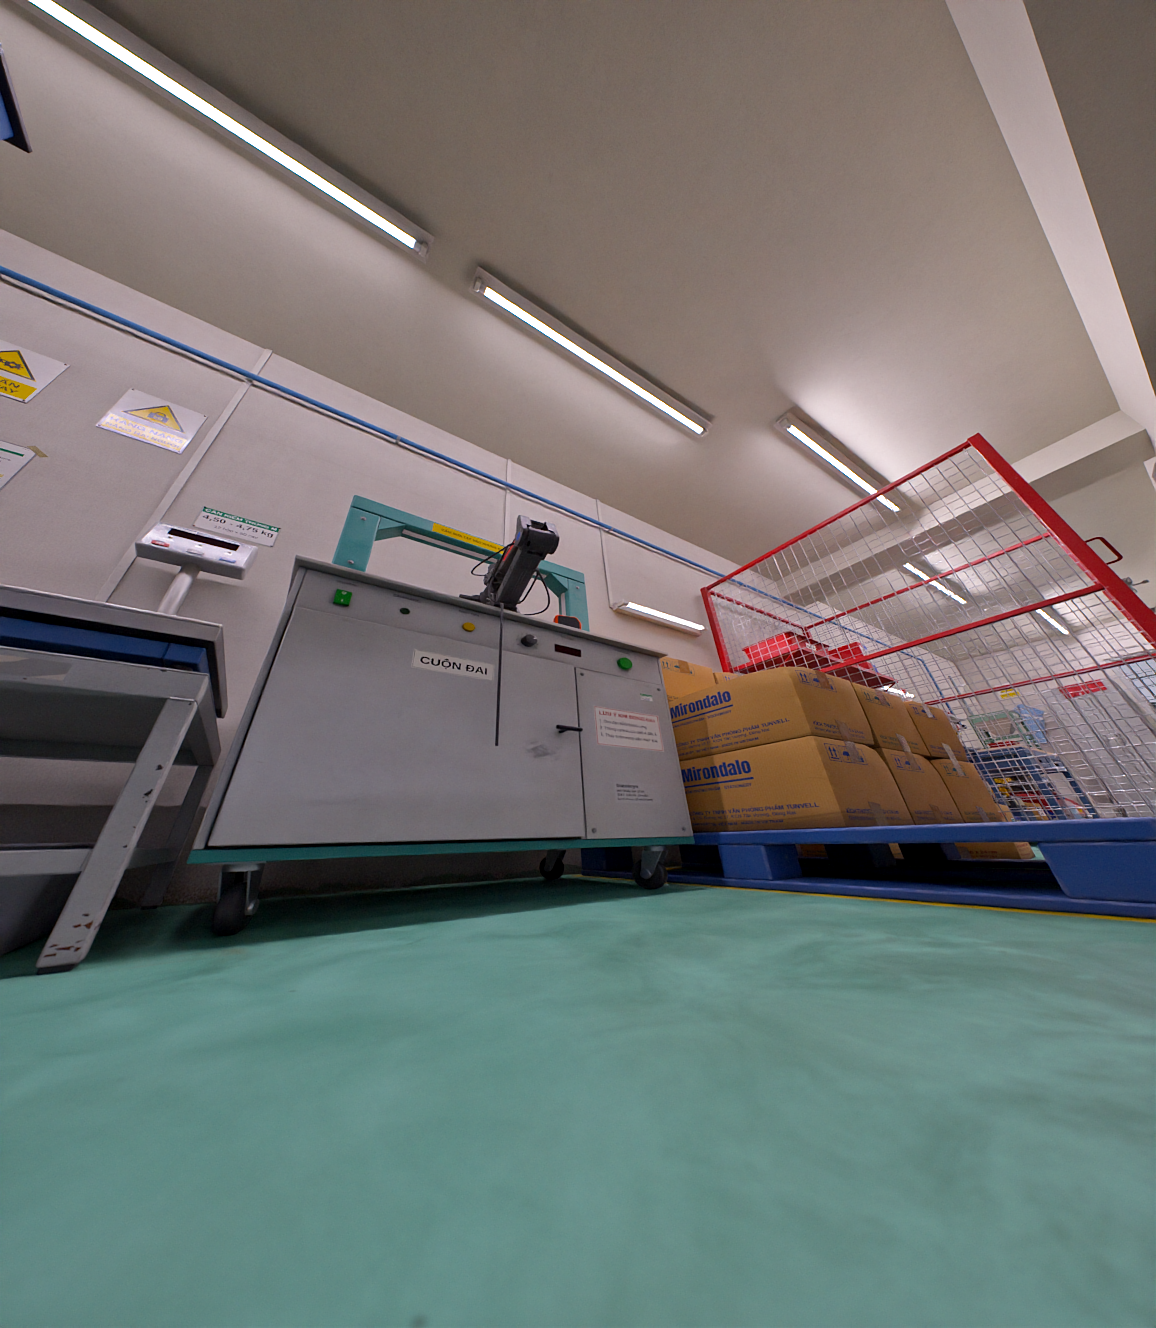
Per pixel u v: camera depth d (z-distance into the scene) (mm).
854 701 1146
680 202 1448
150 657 597
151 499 1305
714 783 1113
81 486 1222
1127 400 2056
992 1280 109
